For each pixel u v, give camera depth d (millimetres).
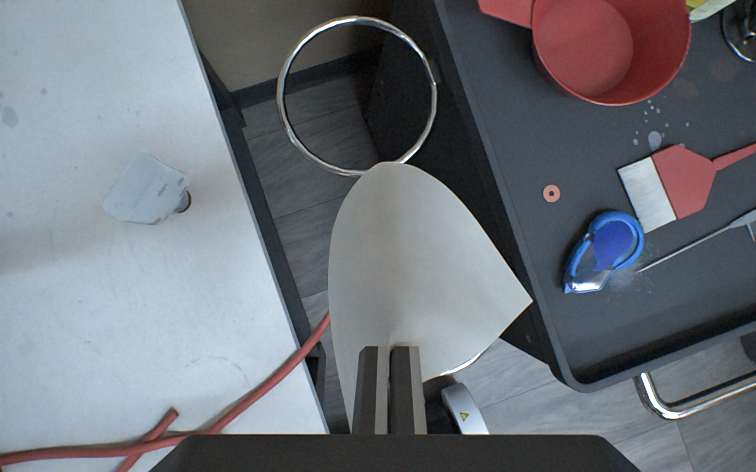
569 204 545
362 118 1365
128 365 537
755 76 565
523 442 135
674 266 553
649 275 550
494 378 1377
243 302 547
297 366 550
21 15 536
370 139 1365
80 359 533
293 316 1138
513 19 487
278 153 1346
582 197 547
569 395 1391
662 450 1408
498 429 1374
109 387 535
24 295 530
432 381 1364
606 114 551
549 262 542
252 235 549
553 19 545
